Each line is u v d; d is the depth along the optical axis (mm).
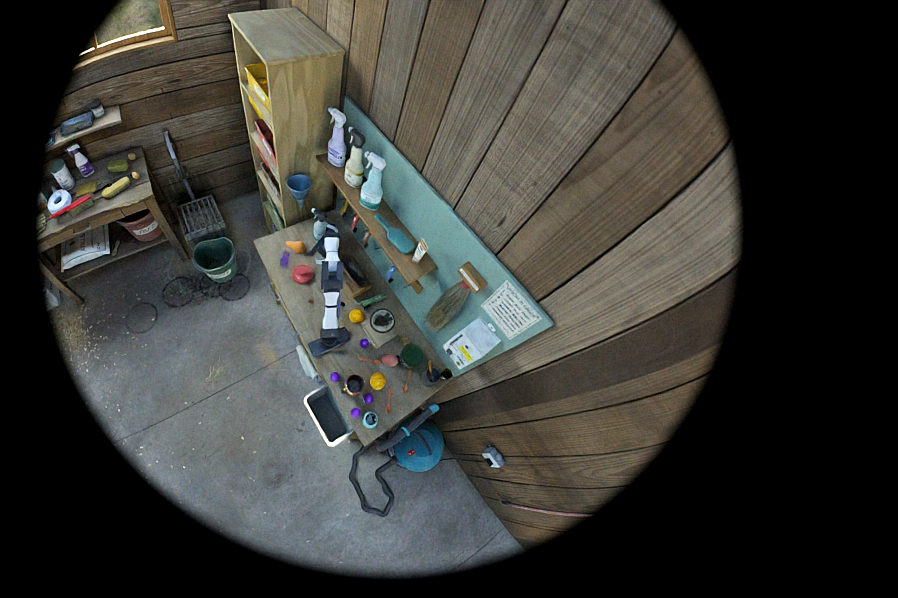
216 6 1658
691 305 540
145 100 1804
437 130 984
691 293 535
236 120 2333
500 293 992
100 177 1775
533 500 1324
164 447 1677
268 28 1237
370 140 1303
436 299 1348
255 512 1589
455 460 1986
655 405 665
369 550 1574
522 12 617
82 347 1868
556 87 628
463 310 1208
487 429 1441
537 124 698
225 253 2481
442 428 1940
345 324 1547
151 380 1893
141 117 1864
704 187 463
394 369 1463
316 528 1606
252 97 1472
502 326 1044
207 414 1862
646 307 628
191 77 1887
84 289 2112
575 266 751
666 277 572
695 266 516
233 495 1619
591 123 597
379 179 1213
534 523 1398
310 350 1430
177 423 1784
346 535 1611
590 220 677
